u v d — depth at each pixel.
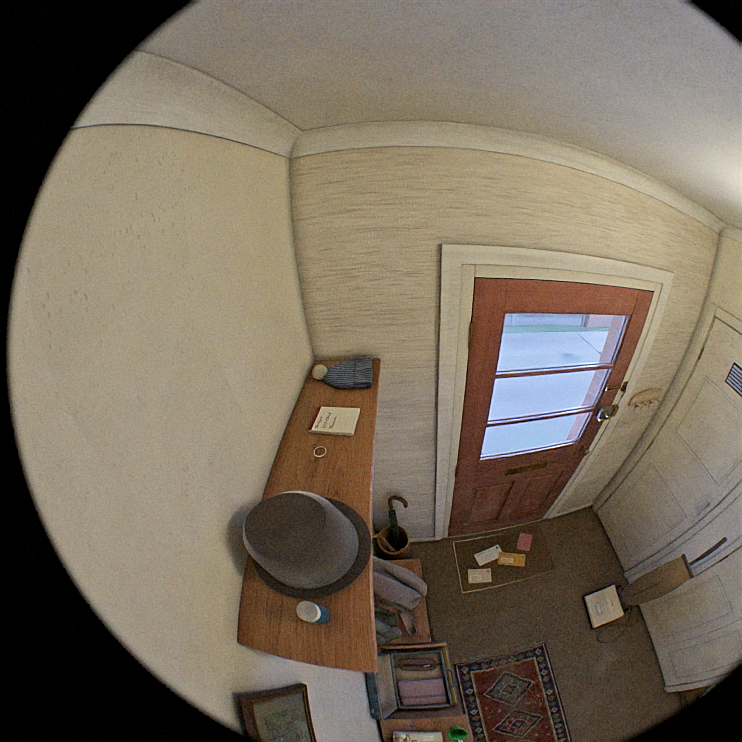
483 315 0.881
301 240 0.672
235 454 0.366
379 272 0.762
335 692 0.256
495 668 0.846
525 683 0.688
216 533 0.248
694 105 0.126
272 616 0.216
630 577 1.257
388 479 1.291
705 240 0.799
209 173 0.253
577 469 1.548
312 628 0.219
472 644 1.045
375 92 0.322
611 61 0.133
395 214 0.680
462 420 1.122
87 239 0.066
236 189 0.344
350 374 0.784
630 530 1.446
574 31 0.101
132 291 0.156
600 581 1.343
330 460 0.529
